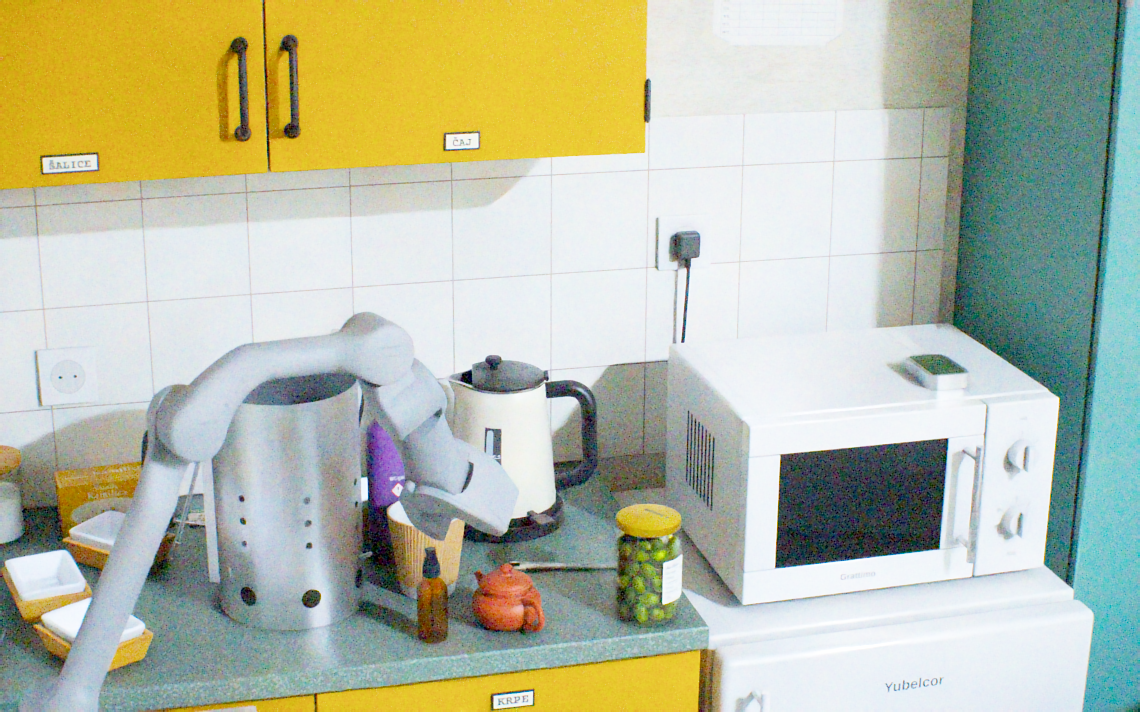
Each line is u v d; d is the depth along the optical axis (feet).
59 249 8.450
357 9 7.519
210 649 7.439
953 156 9.515
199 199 8.552
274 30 7.458
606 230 9.114
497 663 7.475
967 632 8.049
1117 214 8.158
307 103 7.584
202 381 6.158
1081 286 8.434
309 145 7.640
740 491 8.055
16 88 7.258
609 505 8.910
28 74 7.254
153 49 7.354
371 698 7.452
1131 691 9.007
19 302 8.475
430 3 7.589
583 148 7.948
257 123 7.556
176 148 7.500
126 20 7.291
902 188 9.457
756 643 7.921
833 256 9.472
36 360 8.578
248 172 7.608
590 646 7.561
